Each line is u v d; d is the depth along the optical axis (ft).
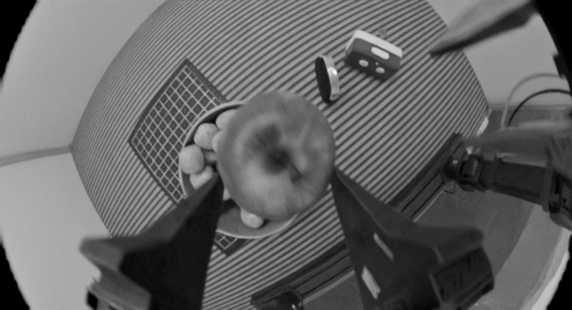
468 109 1.301
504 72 0.789
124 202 1.414
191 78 1.267
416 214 1.294
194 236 0.228
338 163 1.369
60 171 1.053
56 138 0.969
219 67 1.269
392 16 1.194
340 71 1.279
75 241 0.908
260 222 1.047
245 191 0.250
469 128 1.328
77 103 1.089
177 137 1.327
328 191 1.396
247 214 1.032
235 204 1.311
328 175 0.275
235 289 1.528
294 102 0.256
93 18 0.579
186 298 0.184
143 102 1.291
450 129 1.332
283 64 1.273
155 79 1.267
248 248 1.459
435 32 1.196
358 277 0.245
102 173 1.374
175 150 1.341
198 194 0.260
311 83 1.293
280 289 1.376
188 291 0.192
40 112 0.534
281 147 0.262
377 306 0.180
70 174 1.224
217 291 1.537
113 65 1.221
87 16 0.496
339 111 1.320
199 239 0.241
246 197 0.253
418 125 1.330
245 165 0.251
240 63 1.268
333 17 1.213
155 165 1.356
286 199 0.248
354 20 1.214
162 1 1.117
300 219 1.424
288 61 1.269
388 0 1.166
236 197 0.268
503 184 0.535
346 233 0.288
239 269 1.491
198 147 0.954
